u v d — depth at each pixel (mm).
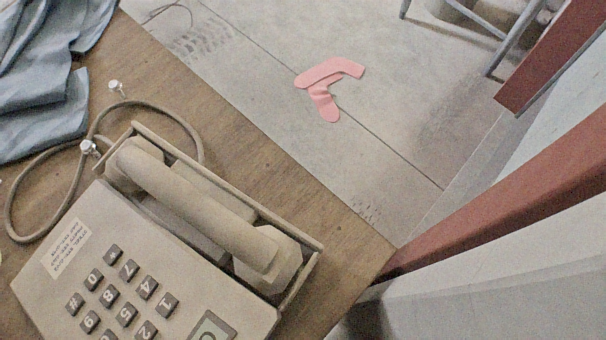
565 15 879
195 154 340
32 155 334
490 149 1197
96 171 294
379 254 306
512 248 125
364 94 1278
